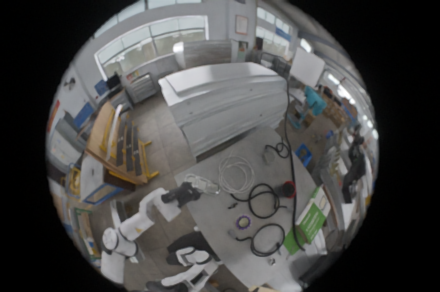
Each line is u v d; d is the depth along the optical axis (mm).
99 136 534
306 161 1362
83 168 753
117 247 101
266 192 568
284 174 638
